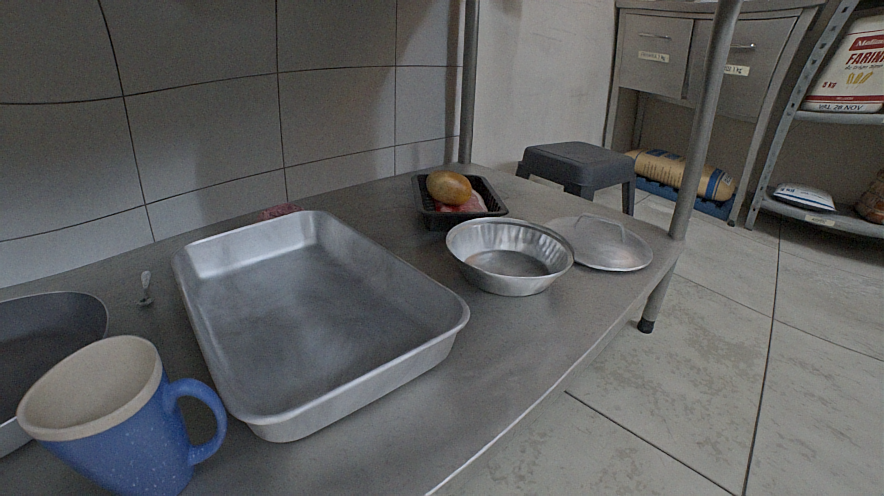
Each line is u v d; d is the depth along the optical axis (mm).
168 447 222
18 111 438
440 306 428
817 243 1328
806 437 532
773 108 1456
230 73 635
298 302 488
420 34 889
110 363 241
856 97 1073
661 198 1687
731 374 674
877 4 1193
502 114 1228
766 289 978
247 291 503
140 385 259
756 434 540
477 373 392
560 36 1291
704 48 1273
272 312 466
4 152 442
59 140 477
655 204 1601
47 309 385
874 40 1023
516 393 368
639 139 2070
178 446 234
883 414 580
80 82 470
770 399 607
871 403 600
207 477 262
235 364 382
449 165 1068
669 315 870
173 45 542
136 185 588
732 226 1430
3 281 487
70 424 211
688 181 647
